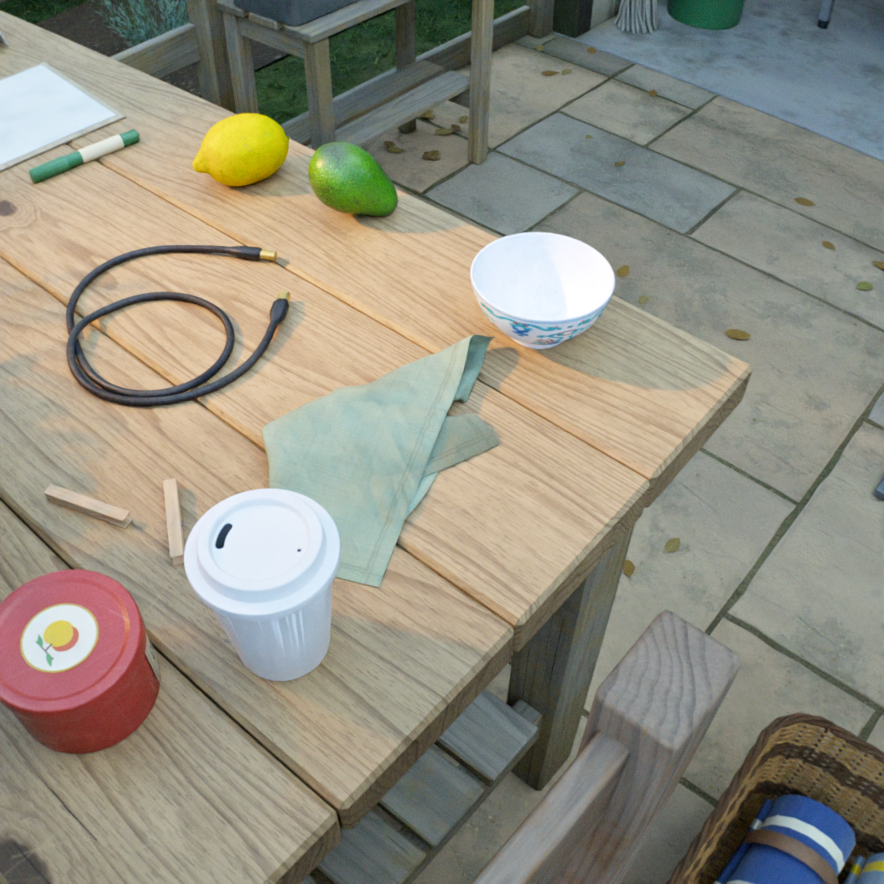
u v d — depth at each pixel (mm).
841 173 2525
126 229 935
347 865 1035
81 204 967
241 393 778
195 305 854
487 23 2203
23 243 921
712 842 1180
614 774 409
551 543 680
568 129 2638
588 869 535
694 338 832
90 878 510
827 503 1729
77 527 682
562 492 712
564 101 2752
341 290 870
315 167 890
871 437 1846
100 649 544
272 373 795
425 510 699
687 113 2728
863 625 1548
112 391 772
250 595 515
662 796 465
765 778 1280
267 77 2965
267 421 757
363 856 1042
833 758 1196
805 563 1637
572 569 669
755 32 3154
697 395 784
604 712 408
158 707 587
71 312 837
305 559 527
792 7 3336
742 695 1462
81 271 889
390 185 929
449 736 1146
